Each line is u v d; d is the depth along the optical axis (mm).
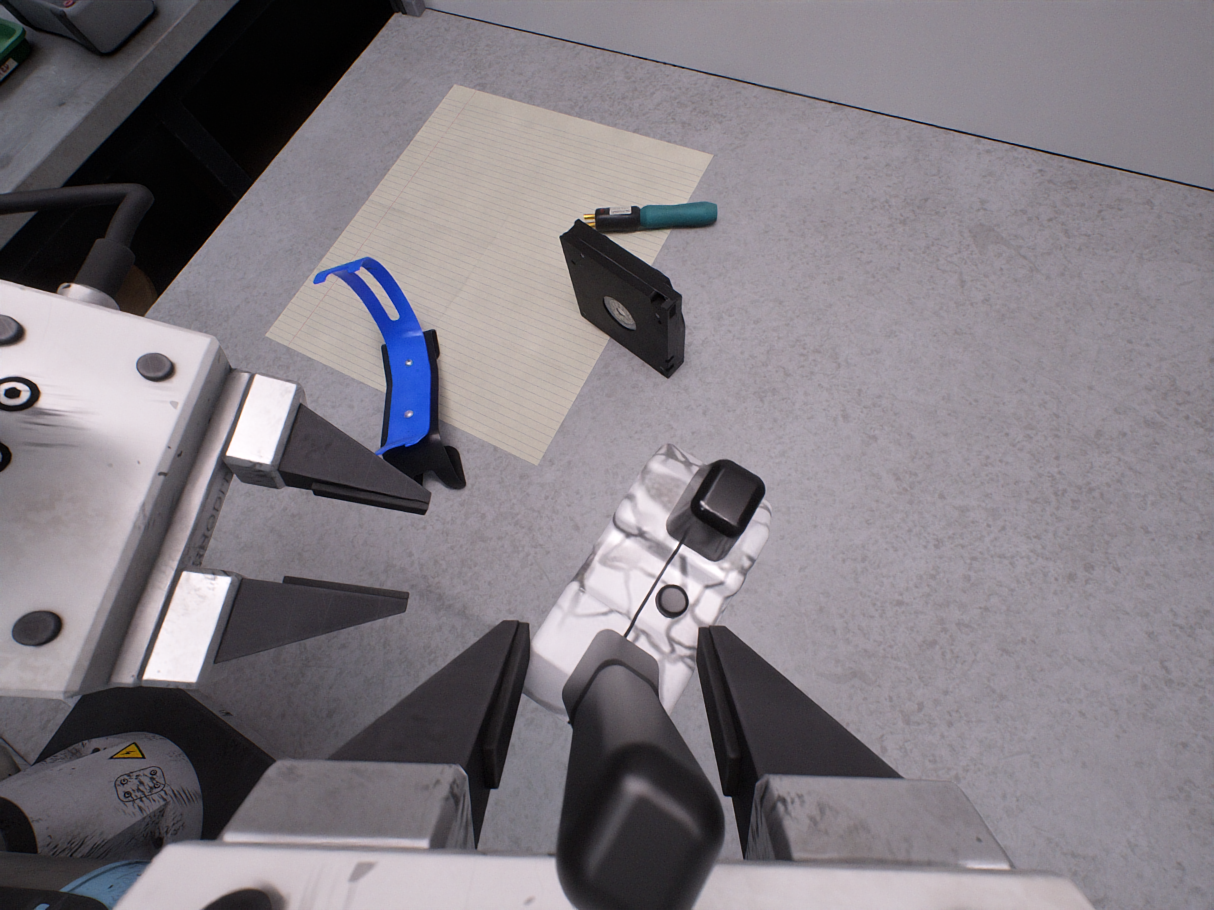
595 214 495
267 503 464
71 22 586
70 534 99
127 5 610
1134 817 321
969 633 363
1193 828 315
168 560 115
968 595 371
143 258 1288
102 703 377
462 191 552
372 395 486
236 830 55
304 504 460
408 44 640
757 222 493
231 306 543
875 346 439
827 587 384
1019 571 372
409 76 621
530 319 491
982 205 469
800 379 438
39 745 421
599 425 448
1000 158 482
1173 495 375
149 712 371
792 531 400
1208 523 366
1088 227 449
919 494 397
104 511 102
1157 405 396
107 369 109
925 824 56
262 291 544
